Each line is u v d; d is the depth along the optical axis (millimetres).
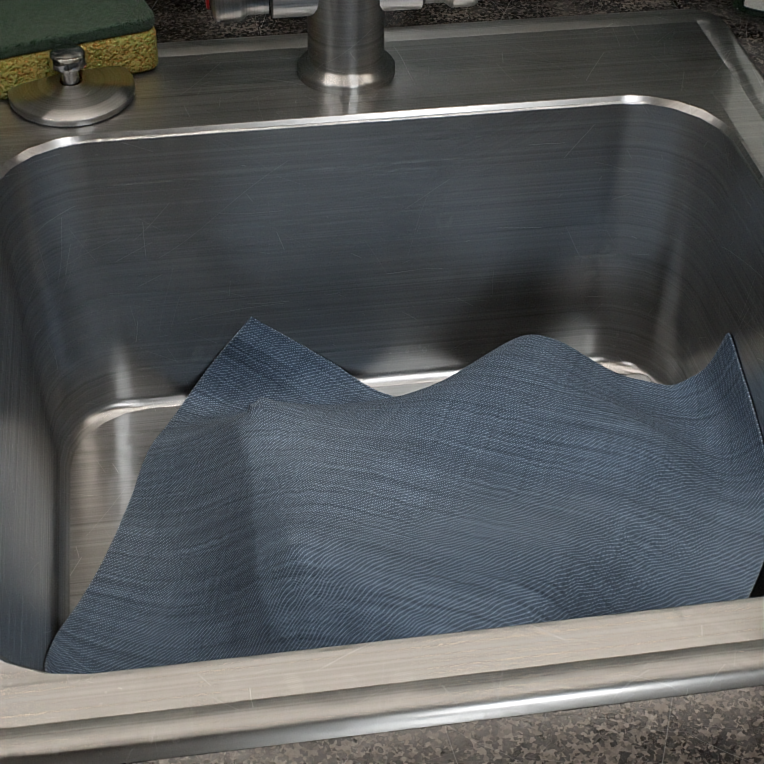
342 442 780
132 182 816
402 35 883
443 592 691
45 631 729
